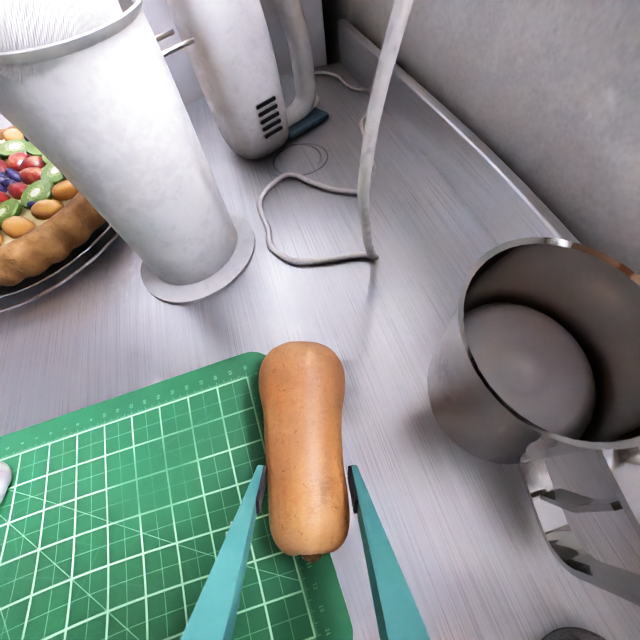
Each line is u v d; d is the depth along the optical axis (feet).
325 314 0.915
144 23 0.523
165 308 0.971
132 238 0.782
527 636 0.552
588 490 0.653
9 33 0.409
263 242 1.059
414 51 1.145
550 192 0.810
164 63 0.588
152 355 0.899
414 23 1.079
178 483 0.724
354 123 1.353
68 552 0.667
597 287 0.544
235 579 0.368
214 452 0.753
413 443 0.738
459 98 1.015
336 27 1.751
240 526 0.458
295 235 1.061
